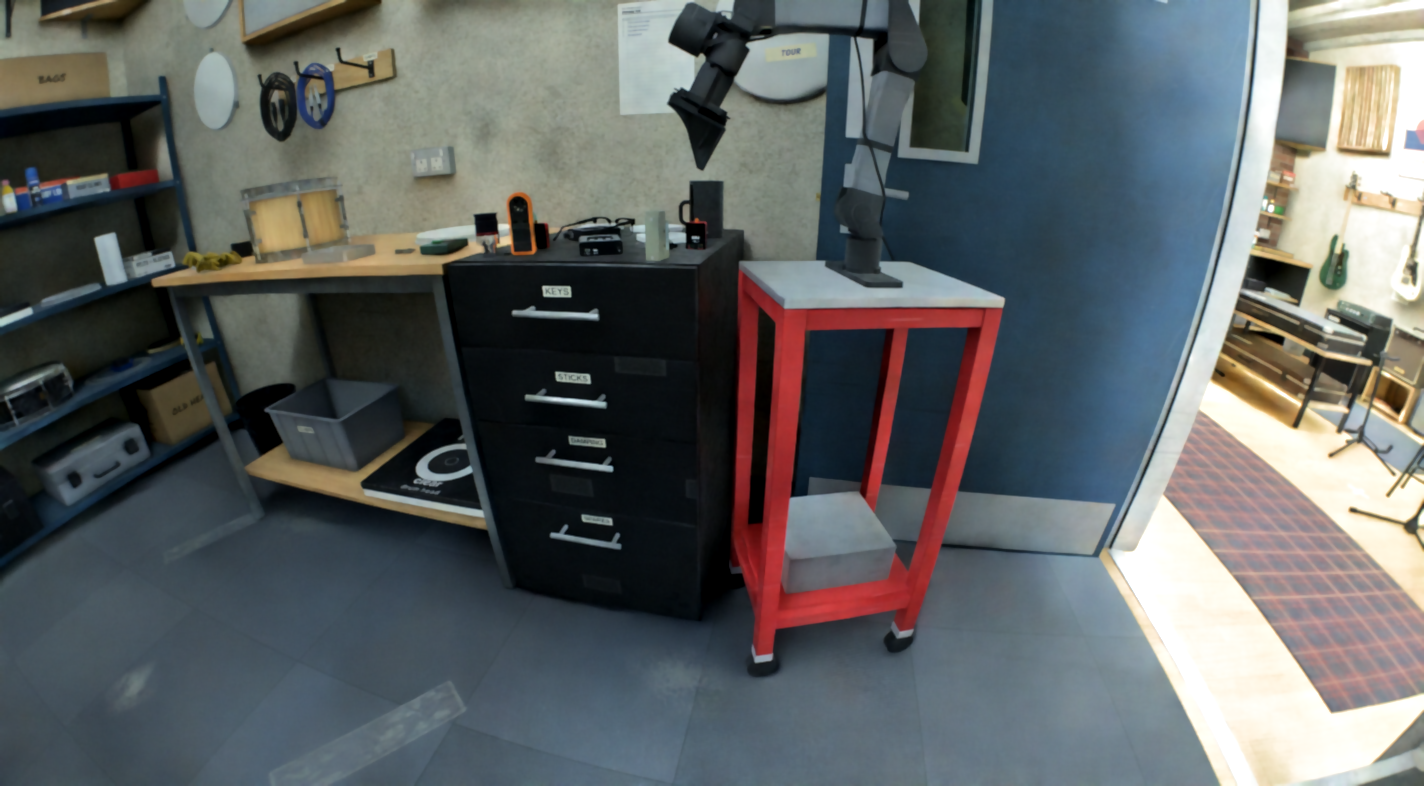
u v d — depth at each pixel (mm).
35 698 717
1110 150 951
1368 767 326
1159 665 1030
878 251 841
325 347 1775
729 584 1348
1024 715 970
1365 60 2323
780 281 821
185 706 862
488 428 1061
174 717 828
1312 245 3403
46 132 1187
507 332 947
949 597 1313
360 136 1445
